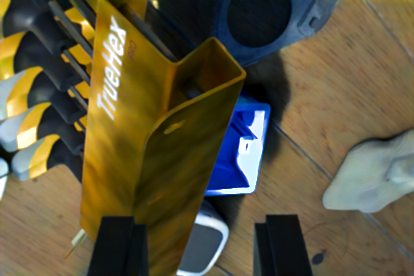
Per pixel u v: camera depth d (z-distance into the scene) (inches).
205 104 15.50
